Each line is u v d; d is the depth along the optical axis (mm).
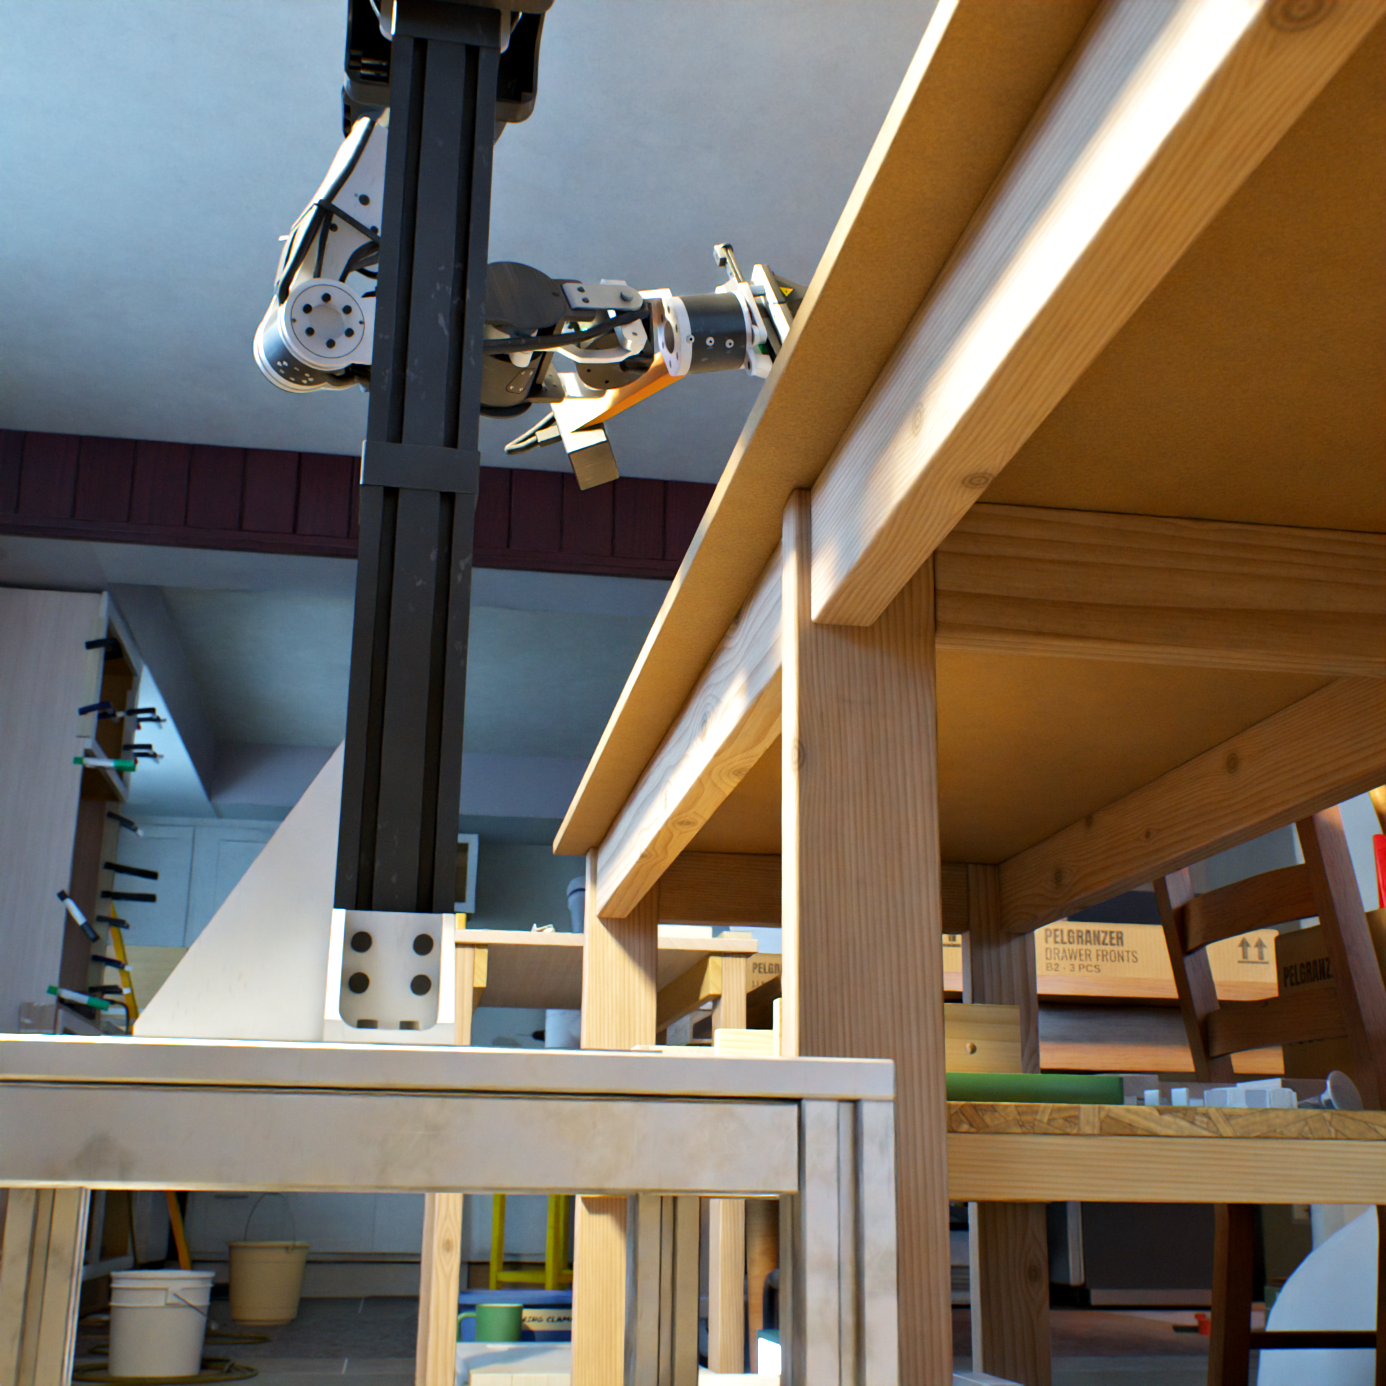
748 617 1295
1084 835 2038
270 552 4924
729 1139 717
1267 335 910
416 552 957
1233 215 800
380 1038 831
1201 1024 2116
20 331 4340
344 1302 7324
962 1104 1061
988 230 775
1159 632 1125
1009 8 664
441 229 1011
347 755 920
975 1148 1055
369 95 1121
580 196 3727
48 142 3558
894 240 824
